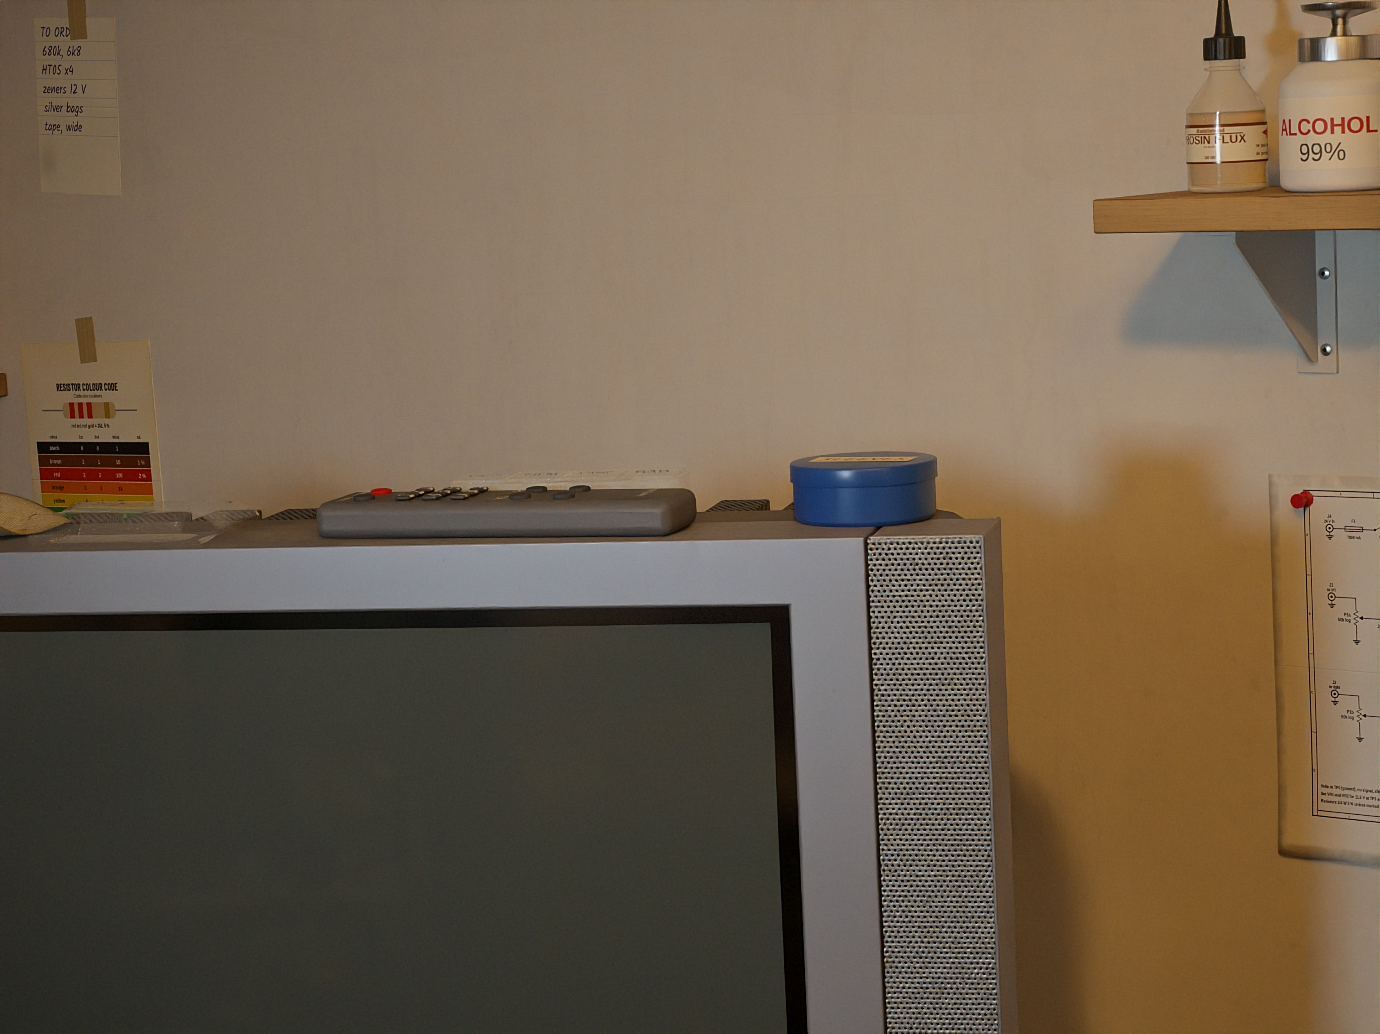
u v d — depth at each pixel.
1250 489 1.770
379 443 2.195
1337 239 1.716
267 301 2.247
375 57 2.149
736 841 1.489
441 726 1.510
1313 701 1.762
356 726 1.519
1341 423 1.729
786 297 1.956
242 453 2.284
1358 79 1.584
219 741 1.536
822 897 1.470
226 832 1.540
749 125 1.957
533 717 1.501
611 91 2.023
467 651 1.504
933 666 1.445
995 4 1.833
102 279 2.354
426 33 2.117
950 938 1.467
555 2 2.042
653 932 1.502
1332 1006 1.780
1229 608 1.788
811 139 1.928
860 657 1.451
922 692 1.448
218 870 1.544
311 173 2.202
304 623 1.520
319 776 1.526
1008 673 1.889
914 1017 1.470
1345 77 1.585
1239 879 1.807
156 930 1.556
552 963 1.514
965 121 1.857
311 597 1.504
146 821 1.549
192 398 2.309
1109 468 1.826
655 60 1.997
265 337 2.253
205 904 1.548
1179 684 1.815
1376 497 1.721
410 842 1.520
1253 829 1.797
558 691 1.497
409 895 1.523
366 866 1.526
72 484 2.405
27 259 2.405
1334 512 1.738
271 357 2.252
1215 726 1.804
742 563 1.456
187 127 2.275
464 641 1.504
